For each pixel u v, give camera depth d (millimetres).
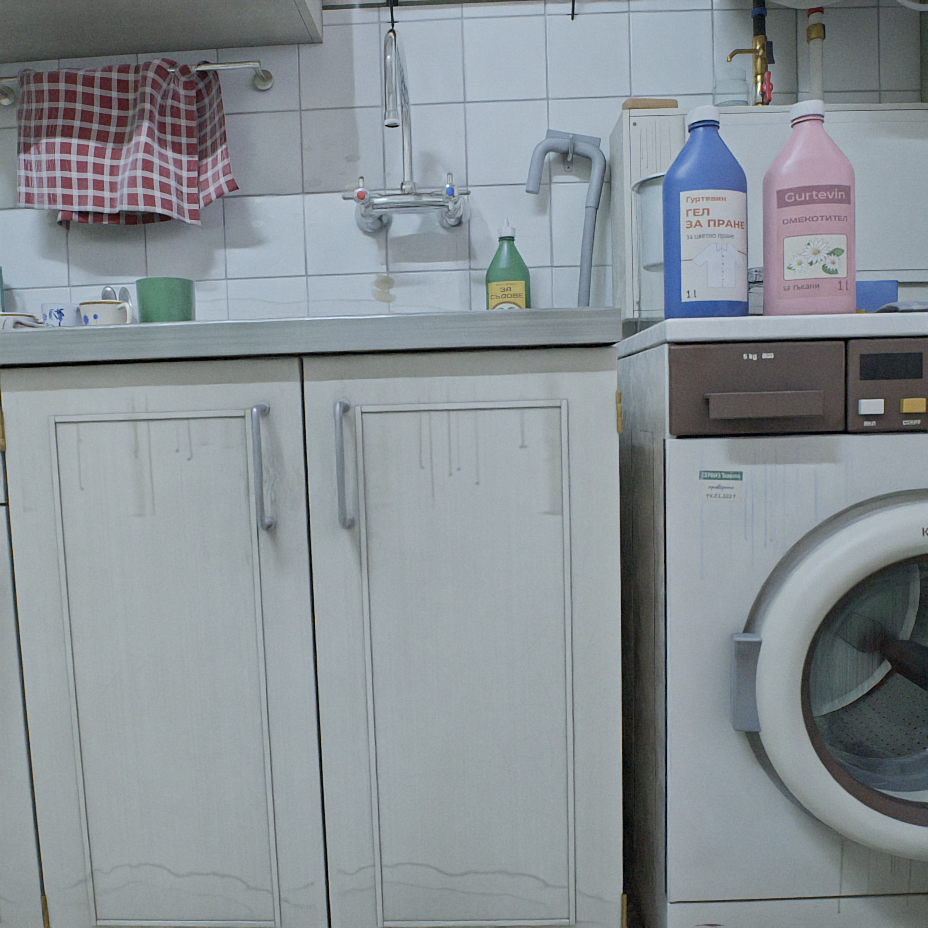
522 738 858
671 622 883
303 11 1280
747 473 867
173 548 852
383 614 851
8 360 823
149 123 1303
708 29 1374
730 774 895
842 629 1265
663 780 925
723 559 875
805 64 1374
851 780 849
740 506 870
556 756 859
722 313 885
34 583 860
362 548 844
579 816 864
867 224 1251
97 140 1330
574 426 829
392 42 1081
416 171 1409
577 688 852
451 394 830
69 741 874
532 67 1388
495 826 868
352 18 1390
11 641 866
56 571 858
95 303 966
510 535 841
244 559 851
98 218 1348
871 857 899
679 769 897
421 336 809
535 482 835
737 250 886
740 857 903
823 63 1373
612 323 803
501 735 859
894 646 1221
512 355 825
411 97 1398
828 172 858
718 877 906
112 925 889
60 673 867
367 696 858
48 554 857
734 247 883
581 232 1410
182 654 862
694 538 874
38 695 870
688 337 851
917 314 842
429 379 829
